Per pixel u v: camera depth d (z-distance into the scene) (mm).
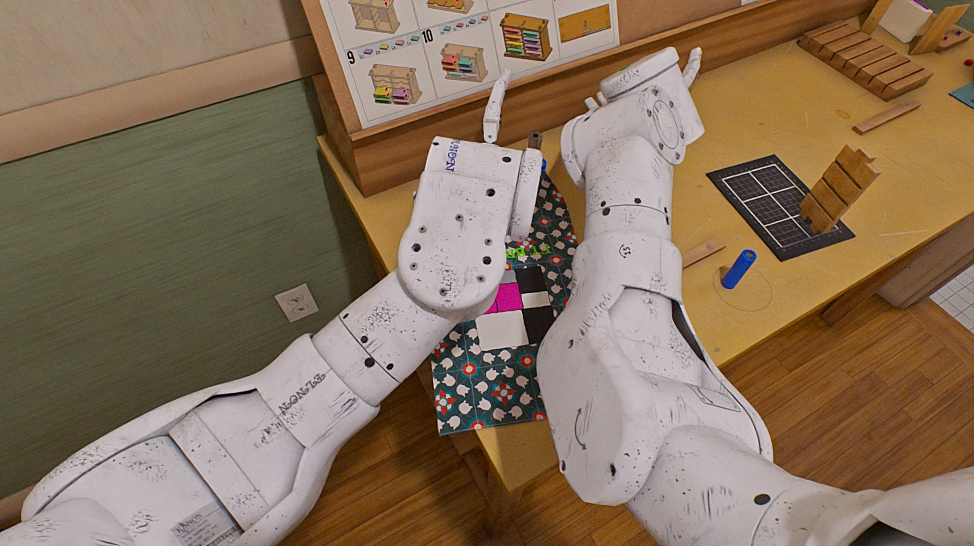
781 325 649
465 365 606
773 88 936
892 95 908
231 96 743
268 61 729
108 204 774
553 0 714
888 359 1508
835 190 687
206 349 1132
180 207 840
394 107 671
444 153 424
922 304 1616
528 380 597
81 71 632
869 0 1067
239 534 348
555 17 725
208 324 1077
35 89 622
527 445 555
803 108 904
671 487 286
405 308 390
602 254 413
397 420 1371
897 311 1605
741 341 634
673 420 314
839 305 1507
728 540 247
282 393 369
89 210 767
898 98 927
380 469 1298
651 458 298
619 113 465
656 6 793
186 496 336
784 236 729
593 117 491
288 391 369
